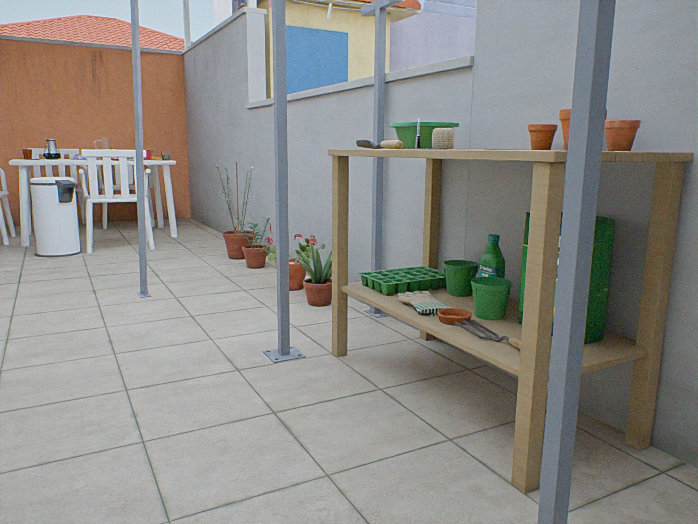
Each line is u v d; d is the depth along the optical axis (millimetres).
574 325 978
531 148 1801
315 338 2530
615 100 1639
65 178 4311
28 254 4433
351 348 2407
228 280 3628
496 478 1461
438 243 2456
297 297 3229
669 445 1580
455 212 2334
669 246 1500
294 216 3901
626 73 1601
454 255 2364
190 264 4116
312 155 3550
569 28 1759
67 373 2109
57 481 1427
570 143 941
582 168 924
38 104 5911
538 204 1276
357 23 5218
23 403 1859
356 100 2993
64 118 6047
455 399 1923
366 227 3012
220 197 5574
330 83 5179
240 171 4918
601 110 916
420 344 2466
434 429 1714
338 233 2202
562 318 987
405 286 2132
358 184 3051
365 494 1387
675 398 1552
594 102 905
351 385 2029
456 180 2311
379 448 1602
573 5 1739
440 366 2217
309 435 1670
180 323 2726
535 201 1283
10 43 5704
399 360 2275
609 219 1558
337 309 2261
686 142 1467
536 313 1309
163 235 5471
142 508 1324
